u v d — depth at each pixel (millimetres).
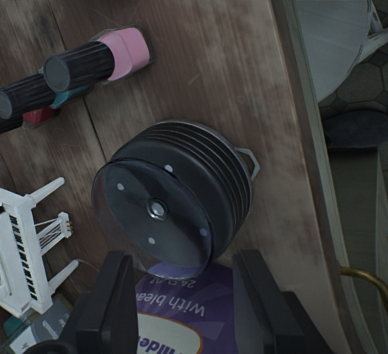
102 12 235
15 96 213
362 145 875
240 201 195
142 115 248
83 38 253
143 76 235
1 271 304
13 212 281
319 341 71
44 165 343
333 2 479
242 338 90
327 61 511
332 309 217
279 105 190
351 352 223
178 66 216
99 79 194
